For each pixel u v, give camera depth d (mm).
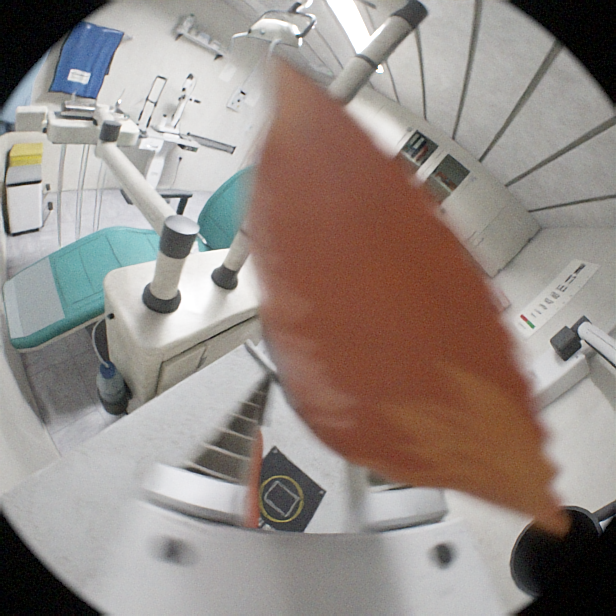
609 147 266
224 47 1269
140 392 520
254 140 2622
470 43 430
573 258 774
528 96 468
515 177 1144
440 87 914
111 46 603
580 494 202
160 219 373
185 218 398
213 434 71
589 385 378
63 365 719
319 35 1041
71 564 64
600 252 569
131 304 425
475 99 780
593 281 562
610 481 148
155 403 260
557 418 430
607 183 390
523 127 661
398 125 1633
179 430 257
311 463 332
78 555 77
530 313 921
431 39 554
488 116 829
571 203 763
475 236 1660
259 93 2036
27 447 266
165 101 1407
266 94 2111
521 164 951
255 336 936
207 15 869
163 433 241
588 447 267
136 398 577
